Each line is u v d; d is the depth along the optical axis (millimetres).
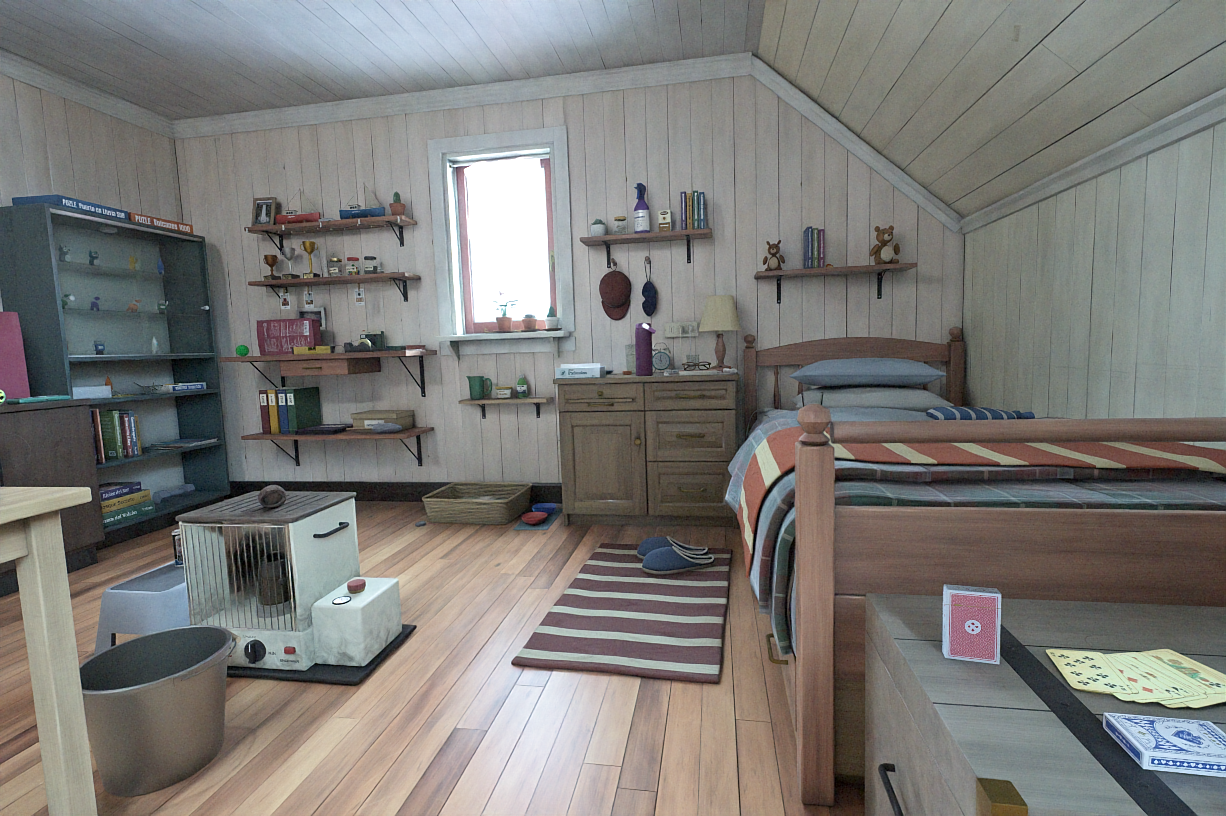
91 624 1953
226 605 1727
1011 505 1073
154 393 3102
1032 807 508
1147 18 1352
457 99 3126
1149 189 1612
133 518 2886
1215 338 1408
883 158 2802
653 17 2504
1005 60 1762
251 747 1304
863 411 2326
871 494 1128
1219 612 842
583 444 2775
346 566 1749
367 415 3217
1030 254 2218
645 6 2421
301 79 2954
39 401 2344
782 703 1394
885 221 2847
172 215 3447
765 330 2995
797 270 2778
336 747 1293
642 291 3048
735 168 2941
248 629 1577
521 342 3209
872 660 909
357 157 3282
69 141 2908
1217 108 1376
